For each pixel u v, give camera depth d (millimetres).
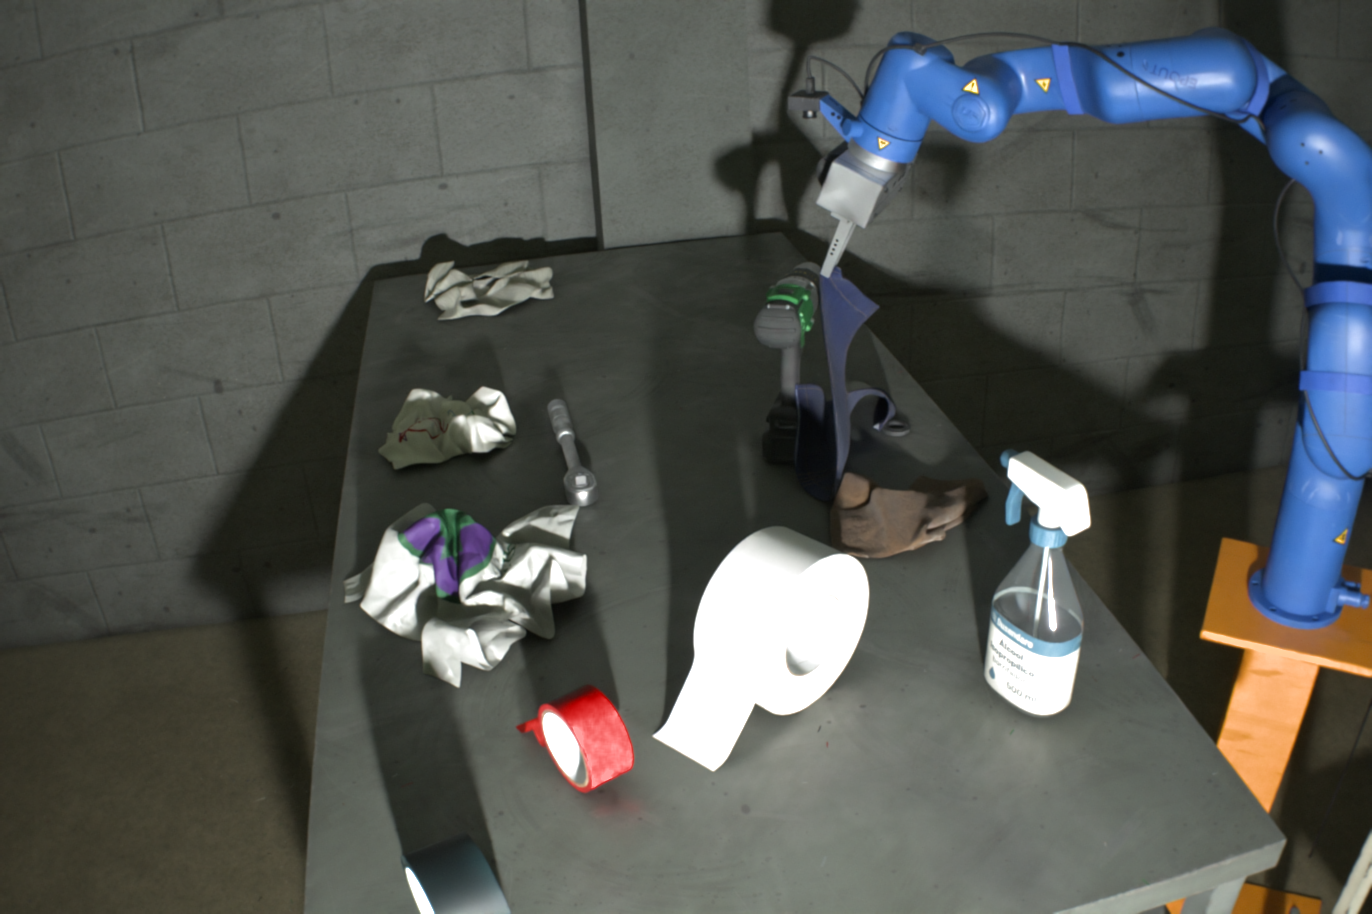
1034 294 2665
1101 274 2673
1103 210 2591
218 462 2470
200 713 2368
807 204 2455
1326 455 1070
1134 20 2369
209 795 2143
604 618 1198
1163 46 1037
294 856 2003
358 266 2328
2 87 1963
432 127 2220
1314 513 1172
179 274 2249
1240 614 1261
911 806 941
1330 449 1060
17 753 2234
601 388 1685
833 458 1461
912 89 1150
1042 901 836
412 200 2285
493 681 1114
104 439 2383
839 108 1238
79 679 2471
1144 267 2686
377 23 2094
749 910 853
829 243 2509
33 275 2169
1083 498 930
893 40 1149
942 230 2543
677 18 2066
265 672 2494
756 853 906
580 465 1447
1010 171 2502
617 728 947
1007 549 1270
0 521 2415
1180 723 999
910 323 2641
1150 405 2888
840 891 865
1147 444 2947
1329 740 2097
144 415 2378
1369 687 2221
